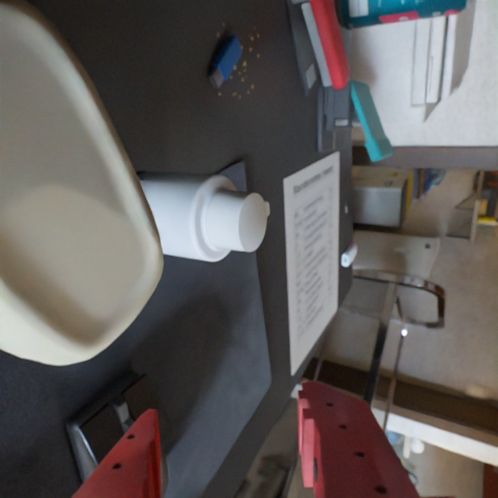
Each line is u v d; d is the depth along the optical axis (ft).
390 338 4.212
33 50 0.210
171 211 0.499
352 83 1.707
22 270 0.221
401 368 6.219
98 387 0.882
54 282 0.239
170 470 1.161
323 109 1.775
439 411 5.347
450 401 5.463
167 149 0.985
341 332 7.132
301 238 1.824
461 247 9.185
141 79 0.883
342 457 0.255
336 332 7.149
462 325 6.898
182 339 1.127
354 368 6.228
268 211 0.545
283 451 4.598
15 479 0.738
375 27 2.154
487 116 3.490
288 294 1.782
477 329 6.766
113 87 0.822
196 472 1.288
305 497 11.129
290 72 1.509
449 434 5.365
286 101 1.513
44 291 0.234
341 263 2.456
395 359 4.794
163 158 0.977
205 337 1.228
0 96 0.198
